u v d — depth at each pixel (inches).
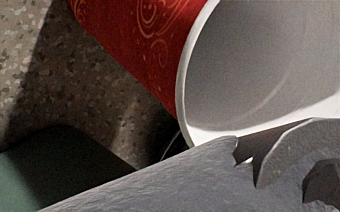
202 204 3.19
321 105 11.25
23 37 12.84
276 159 3.40
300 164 3.44
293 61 11.68
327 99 11.23
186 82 12.34
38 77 13.29
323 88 11.30
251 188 3.33
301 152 3.47
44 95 13.49
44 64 13.25
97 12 11.61
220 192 3.27
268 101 11.66
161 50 9.92
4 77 12.94
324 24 11.19
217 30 12.83
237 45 12.46
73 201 3.27
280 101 11.57
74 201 3.26
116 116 14.52
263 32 12.13
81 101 13.96
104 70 13.97
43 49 13.13
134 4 10.65
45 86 13.43
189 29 9.28
